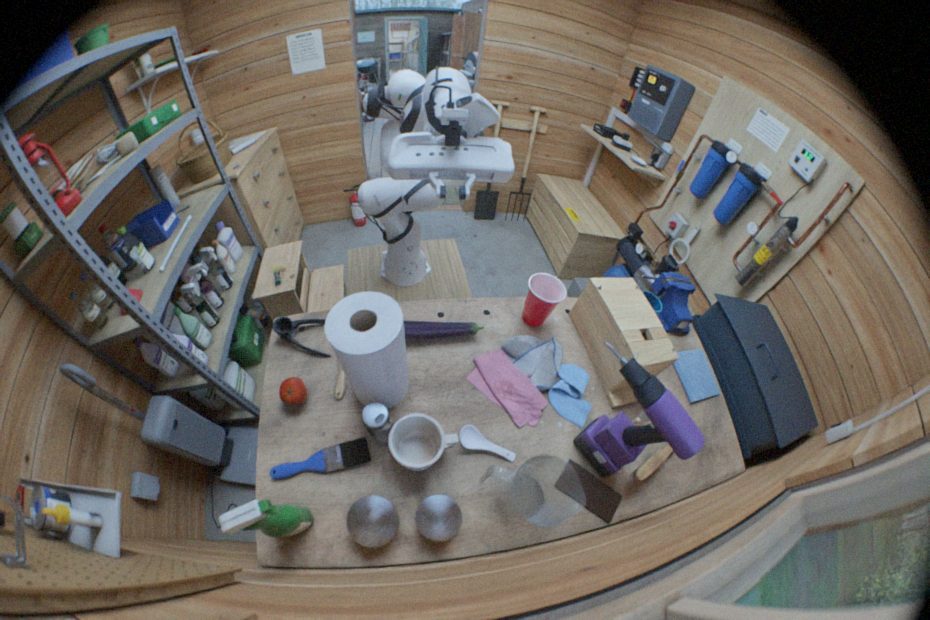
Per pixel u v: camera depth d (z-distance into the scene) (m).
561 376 0.675
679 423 0.368
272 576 0.417
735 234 0.817
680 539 0.267
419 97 0.371
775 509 0.247
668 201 1.165
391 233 0.824
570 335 0.735
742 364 0.647
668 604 0.186
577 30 0.756
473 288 1.921
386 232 0.840
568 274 1.963
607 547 0.364
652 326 0.586
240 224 1.276
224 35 0.538
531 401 0.636
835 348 0.448
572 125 1.484
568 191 1.805
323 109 1.281
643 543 0.317
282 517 0.436
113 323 0.638
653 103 0.833
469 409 0.645
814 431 0.577
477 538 0.544
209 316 1.066
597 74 1.047
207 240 1.292
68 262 0.452
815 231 0.395
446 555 0.529
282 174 1.499
